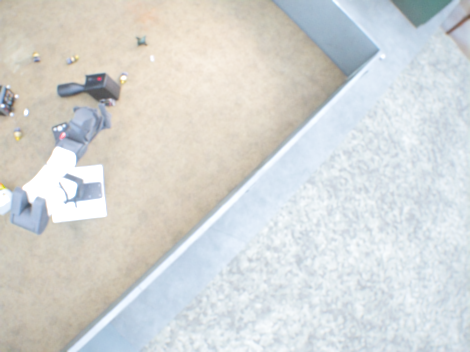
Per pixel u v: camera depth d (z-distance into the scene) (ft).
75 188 3.212
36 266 3.374
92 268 3.539
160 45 4.476
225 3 4.965
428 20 8.176
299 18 5.086
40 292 3.314
